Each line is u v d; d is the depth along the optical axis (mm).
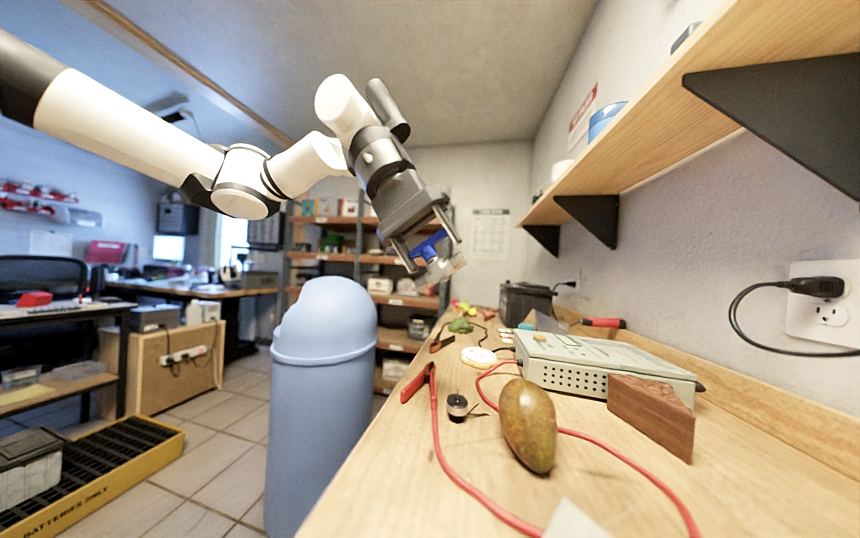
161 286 1889
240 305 2701
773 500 216
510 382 280
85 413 1276
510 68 1252
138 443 1036
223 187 333
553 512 192
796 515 203
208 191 331
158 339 1318
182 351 1424
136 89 1593
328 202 1855
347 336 829
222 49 1245
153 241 2775
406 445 255
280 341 793
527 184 1889
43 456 793
